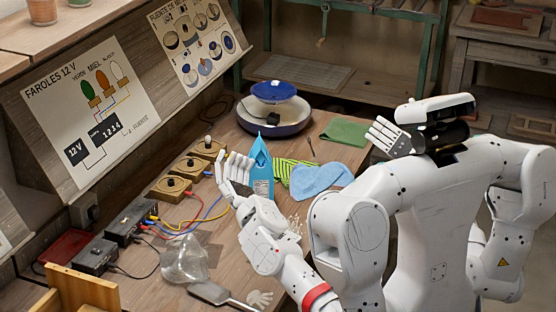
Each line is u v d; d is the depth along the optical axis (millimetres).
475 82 4361
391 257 3270
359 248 1245
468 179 1367
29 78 1799
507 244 1472
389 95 4136
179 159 2413
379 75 4371
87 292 1684
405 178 1306
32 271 1953
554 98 4166
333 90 4164
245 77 4319
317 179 2337
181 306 1848
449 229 1395
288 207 2237
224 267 1984
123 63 2103
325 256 1331
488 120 3883
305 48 4698
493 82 4317
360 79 4316
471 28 3500
